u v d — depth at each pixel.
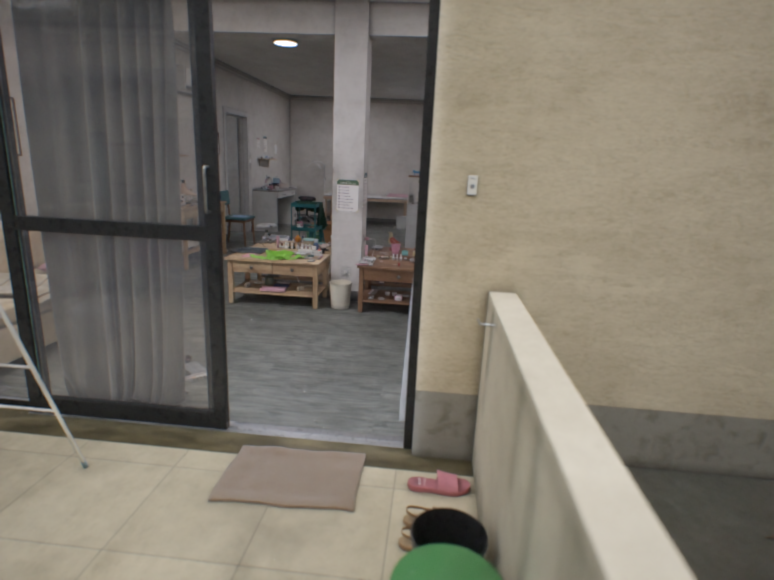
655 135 1.939
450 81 1.962
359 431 2.591
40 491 2.030
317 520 1.938
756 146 1.914
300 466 2.263
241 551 1.769
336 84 4.518
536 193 2.036
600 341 2.166
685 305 2.091
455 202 2.077
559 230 2.065
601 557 0.692
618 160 1.975
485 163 2.026
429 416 2.335
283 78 8.800
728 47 1.840
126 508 1.956
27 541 1.770
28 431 2.452
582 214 2.040
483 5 1.884
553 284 2.123
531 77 1.930
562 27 1.877
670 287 2.079
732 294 2.062
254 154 9.250
